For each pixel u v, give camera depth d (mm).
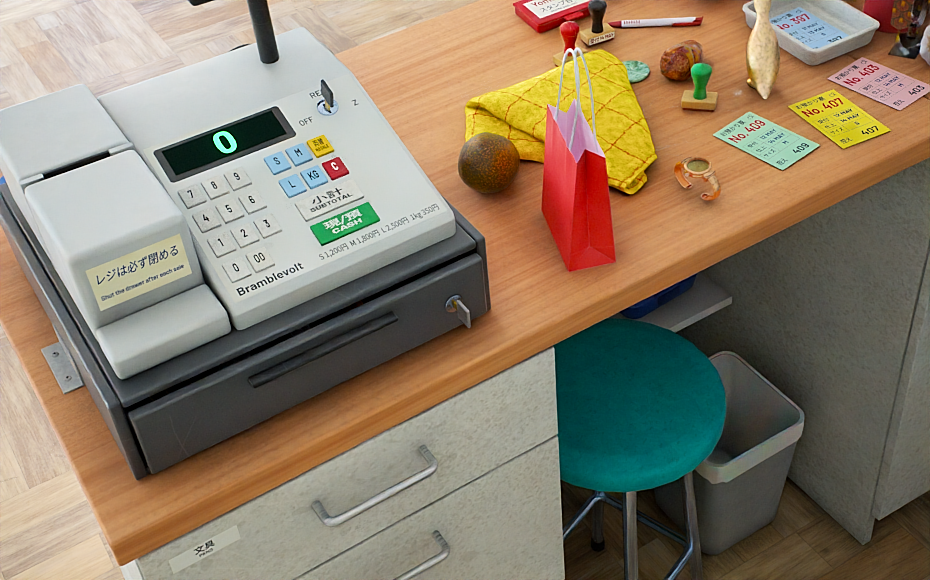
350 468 1264
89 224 1143
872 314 1858
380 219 1242
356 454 1257
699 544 1949
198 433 1176
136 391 1133
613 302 1351
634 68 1668
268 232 1217
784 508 2211
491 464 1396
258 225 1220
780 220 1439
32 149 1241
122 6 3799
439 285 1245
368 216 1239
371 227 1236
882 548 2138
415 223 1243
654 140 1550
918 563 2112
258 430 1226
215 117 1302
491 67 1710
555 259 1391
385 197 1259
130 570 1479
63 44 3645
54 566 2237
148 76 3486
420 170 1284
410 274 1235
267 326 1186
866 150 1500
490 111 1568
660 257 1380
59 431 1247
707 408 1659
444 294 1257
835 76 1623
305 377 1213
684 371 1710
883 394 1916
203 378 1156
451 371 1269
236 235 1211
